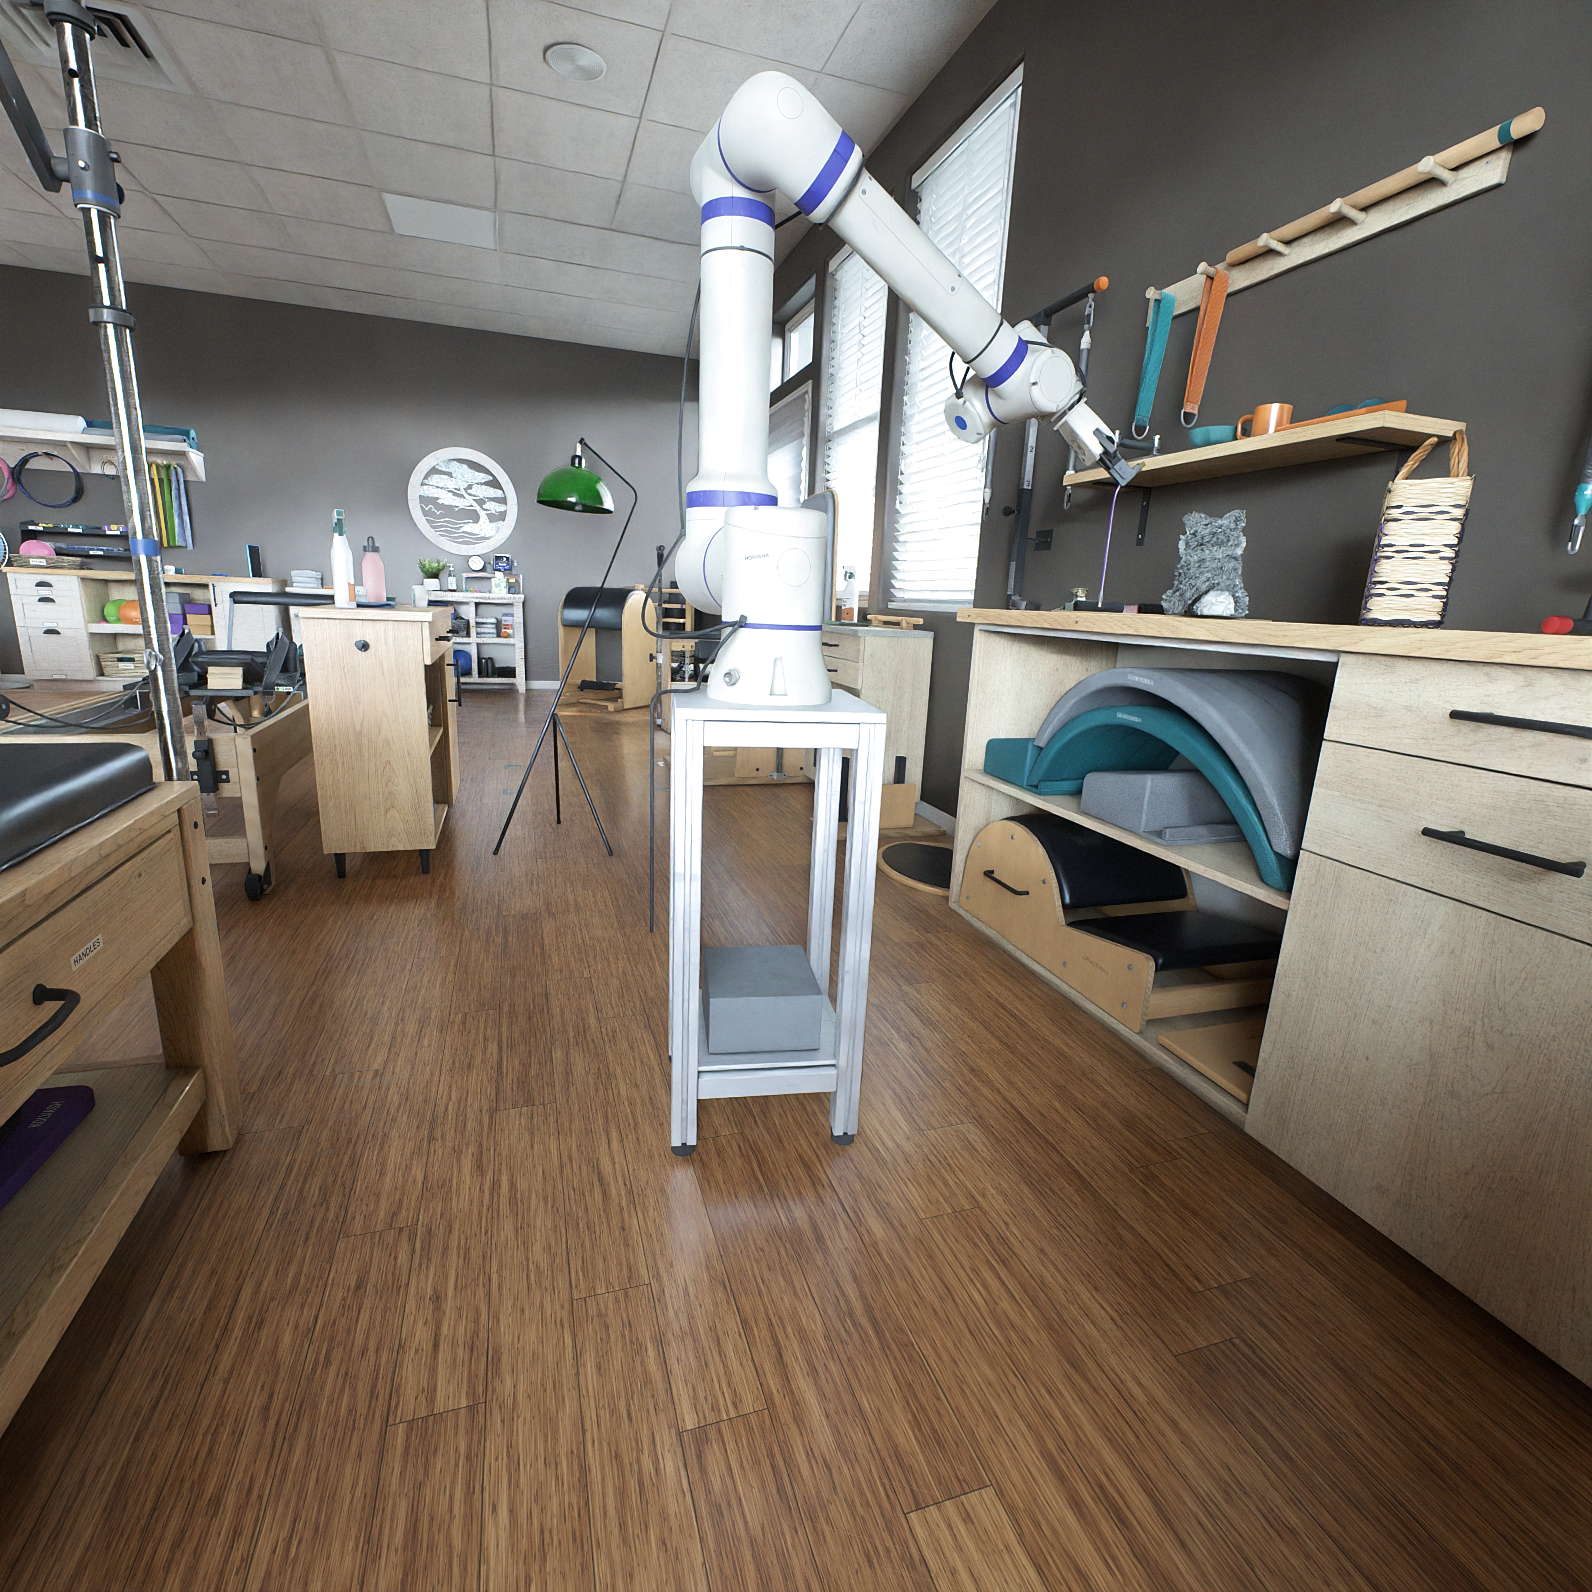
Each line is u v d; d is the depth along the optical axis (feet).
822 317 14.583
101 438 18.979
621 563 24.305
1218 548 5.289
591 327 21.227
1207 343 6.388
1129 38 7.279
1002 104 9.400
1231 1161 4.532
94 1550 2.497
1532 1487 2.874
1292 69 5.802
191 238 16.696
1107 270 7.648
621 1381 3.108
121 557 20.570
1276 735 4.759
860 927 4.228
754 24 9.736
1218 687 5.109
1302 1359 3.333
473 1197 4.008
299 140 12.794
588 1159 4.313
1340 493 5.576
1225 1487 2.828
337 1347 3.193
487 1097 4.797
